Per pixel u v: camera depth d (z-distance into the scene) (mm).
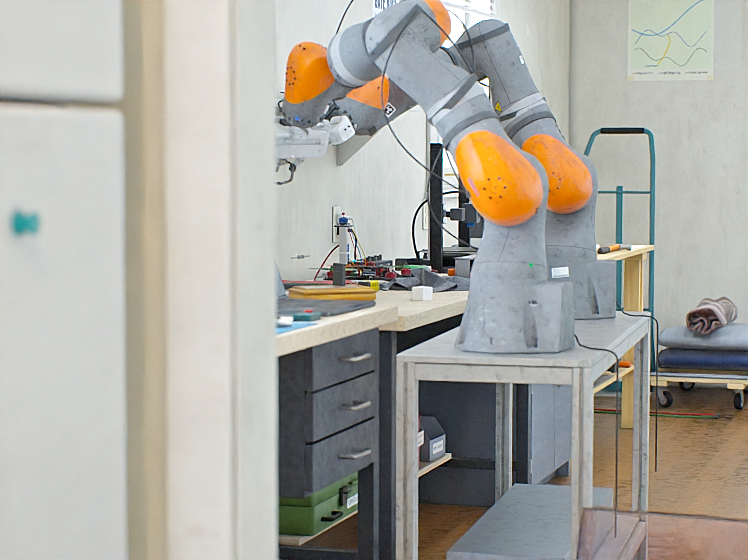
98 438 1953
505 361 3931
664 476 6560
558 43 8920
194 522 2205
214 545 2198
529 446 5844
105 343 1963
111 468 1984
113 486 1990
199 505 2201
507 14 7958
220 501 2192
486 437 5971
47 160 1832
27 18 1787
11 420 1776
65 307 1876
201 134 2169
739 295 8981
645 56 9048
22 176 1785
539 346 4017
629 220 9128
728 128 8945
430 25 4095
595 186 4872
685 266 9055
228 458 2186
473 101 4057
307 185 5652
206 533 2201
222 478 2189
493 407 5957
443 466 5925
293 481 3816
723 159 8962
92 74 1920
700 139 8991
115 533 1997
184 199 2181
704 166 8993
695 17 8959
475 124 4034
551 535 4340
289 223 5513
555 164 4792
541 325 4027
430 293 4877
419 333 5469
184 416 2200
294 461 3812
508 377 3934
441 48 4898
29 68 1793
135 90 2212
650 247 7688
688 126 9005
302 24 5578
